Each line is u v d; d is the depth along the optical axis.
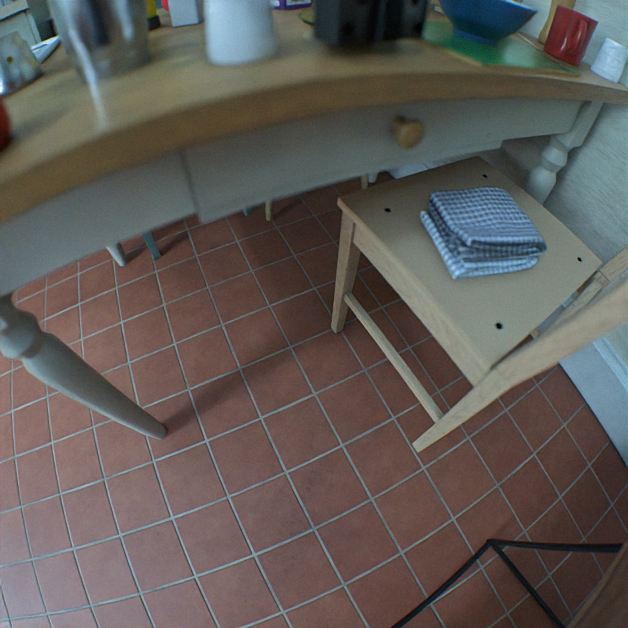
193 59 0.255
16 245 0.242
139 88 0.217
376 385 0.865
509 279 0.488
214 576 0.599
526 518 0.651
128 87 0.222
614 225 0.599
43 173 0.171
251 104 0.209
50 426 0.769
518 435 0.775
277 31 0.316
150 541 0.632
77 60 0.222
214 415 0.816
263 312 0.987
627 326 0.641
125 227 0.297
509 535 0.632
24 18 0.636
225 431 0.794
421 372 0.884
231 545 0.643
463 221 0.474
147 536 0.638
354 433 0.796
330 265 1.088
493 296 0.469
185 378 0.871
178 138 0.205
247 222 1.199
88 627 0.488
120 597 0.546
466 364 0.470
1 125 0.166
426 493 0.708
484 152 0.898
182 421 0.804
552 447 0.748
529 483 0.700
